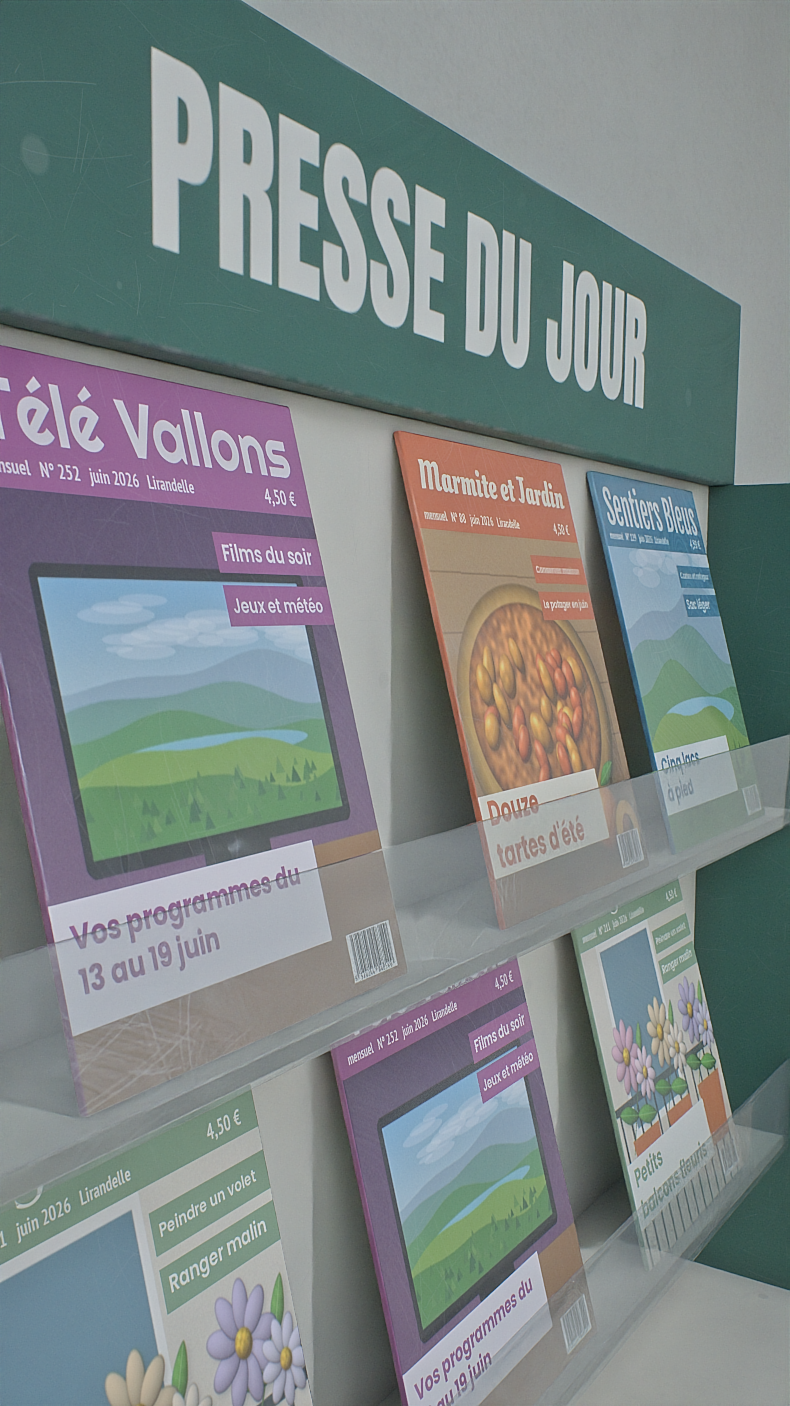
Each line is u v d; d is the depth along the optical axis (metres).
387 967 0.621
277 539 0.619
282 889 0.569
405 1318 0.701
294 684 0.606
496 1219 0.791
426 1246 0.729
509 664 0.787
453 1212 0.756
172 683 0.538
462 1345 0.737
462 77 0.823
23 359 0.507
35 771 0.469
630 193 1.050
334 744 0.623
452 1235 0.751
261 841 0.564
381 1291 0.693
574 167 0.963
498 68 0.861
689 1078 1.062
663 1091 1.017
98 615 0.511
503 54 0.865
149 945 0.498
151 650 0.532
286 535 0.625
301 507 0.641
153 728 0.524
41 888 0.463
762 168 1.319
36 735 0.473
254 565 0.600
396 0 0.757
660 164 1.098
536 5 0.899
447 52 0.807
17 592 0.480
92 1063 0.464
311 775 0.603
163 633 0.540
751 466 1.347
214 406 0.600
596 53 0.983
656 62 1.078
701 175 1.179
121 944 0.486
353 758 0.633
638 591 0.982
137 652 0.525
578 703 0.855
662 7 1.082
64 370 0.524
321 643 0.631
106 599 0.517
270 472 0.625
